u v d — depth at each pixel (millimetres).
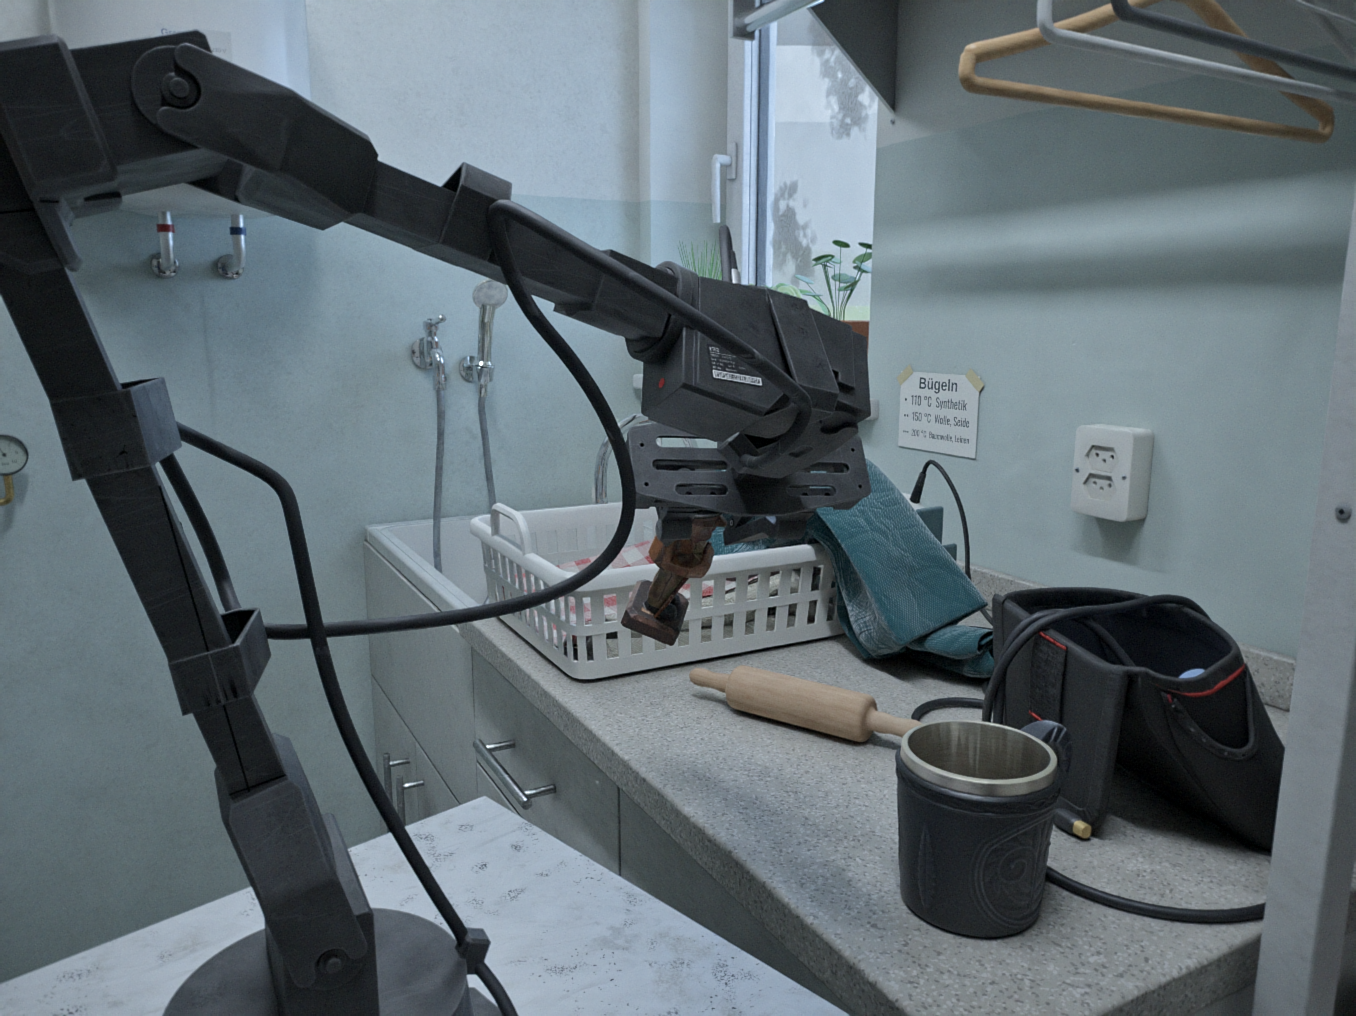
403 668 1664
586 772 961
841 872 663
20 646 1648
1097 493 1084
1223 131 956
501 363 1959
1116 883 650
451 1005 414
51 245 313
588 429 2072
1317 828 539
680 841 756
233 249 1535
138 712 1751
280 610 1837
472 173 370
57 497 1638
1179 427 1024
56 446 1625
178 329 1681
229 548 1777
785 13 1140
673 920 610
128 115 301
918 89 1310
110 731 1735
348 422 1839
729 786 785
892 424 1415
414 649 1578
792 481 587
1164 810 747
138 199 1385
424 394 1897
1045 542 1191
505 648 1113
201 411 1718
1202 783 679
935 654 1065
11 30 1507
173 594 351
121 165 303
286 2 1415
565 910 620
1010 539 1240
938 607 1020
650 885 851
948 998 540
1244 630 982
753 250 2015
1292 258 910
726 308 440
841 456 605
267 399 1766
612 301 408
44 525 1636
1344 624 518
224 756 368
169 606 351
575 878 655
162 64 300
